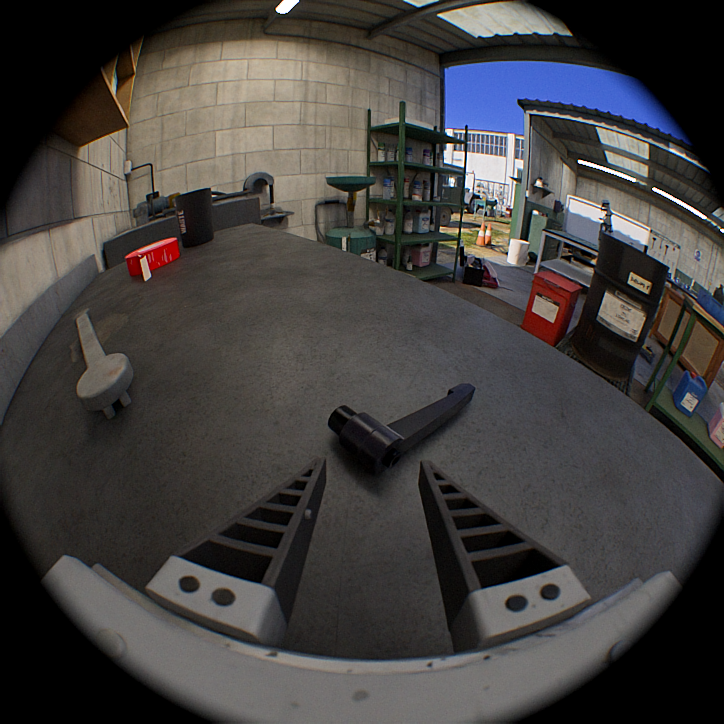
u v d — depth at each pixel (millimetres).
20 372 164
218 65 888
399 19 910
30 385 160
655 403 1123
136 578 68
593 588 64
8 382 128
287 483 82
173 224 839
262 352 225
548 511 110
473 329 262
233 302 310
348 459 145
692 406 895
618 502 101
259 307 296
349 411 149
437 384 196
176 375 197
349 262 430
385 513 119
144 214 863
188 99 966
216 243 645
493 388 192
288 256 469
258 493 125
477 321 276
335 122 1713
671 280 2281
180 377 196
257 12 601
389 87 1695
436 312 289
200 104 1050
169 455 135
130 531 88
